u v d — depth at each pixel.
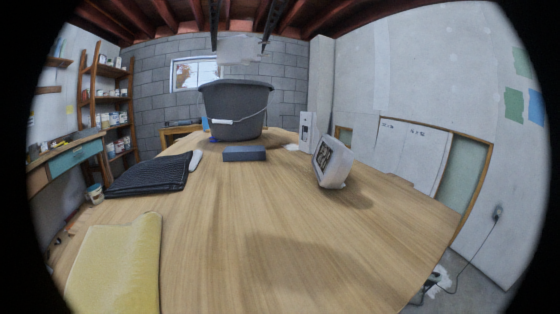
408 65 0.977
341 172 0.223
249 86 0.504
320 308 0.079
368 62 1.424
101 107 0.899
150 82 1.400
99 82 0.738
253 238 0.149
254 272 0.110
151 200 0.182
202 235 0.142
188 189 0.230
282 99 2.224
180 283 0.082
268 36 0.169
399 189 0.257
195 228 0.150
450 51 0.536
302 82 2.236
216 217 0.175
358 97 1.705
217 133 0.566
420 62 0.850
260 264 0.118
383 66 1.250
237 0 1.122
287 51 1.975
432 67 0.758
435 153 0.887
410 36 0.829
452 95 0.666
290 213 0.195
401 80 1.102
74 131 0.472
